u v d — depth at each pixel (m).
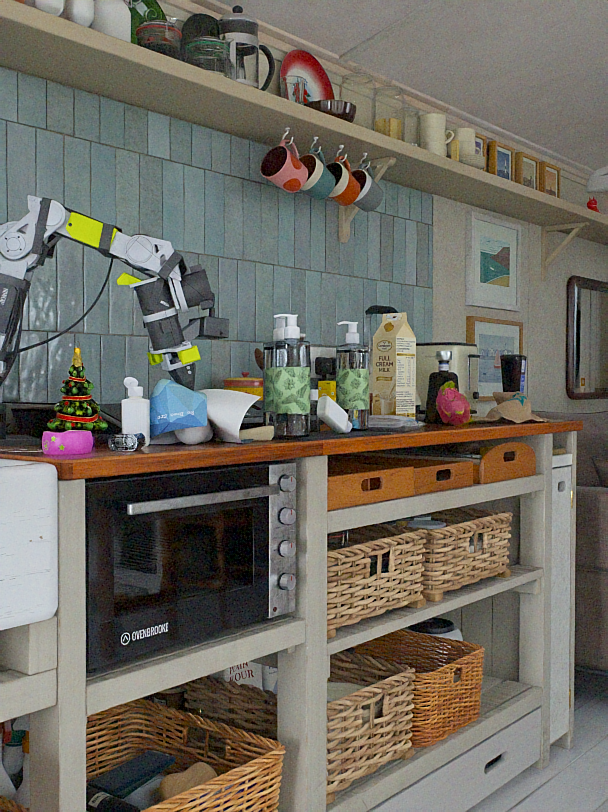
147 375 2.149
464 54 2.776
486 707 2.309
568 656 2.591
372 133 2.446
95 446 1.511
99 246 1.526
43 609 1.227
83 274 2.008
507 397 2.534
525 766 2.397
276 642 1.626
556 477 2.510
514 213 3.457
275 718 1.835
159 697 2.067
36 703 1.250
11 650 1.264
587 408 4.133
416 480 1.986
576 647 2.897
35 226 1.517
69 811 1.290
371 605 1.879
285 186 2.284
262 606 1.613
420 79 2.872
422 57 2.739
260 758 1.620
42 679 1.257
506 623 2.558
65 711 1.282
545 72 3.009
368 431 1.905
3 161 1.849
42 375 1.929
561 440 2.604
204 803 1.513
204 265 2.283
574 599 2.609
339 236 2.693
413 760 1.985
